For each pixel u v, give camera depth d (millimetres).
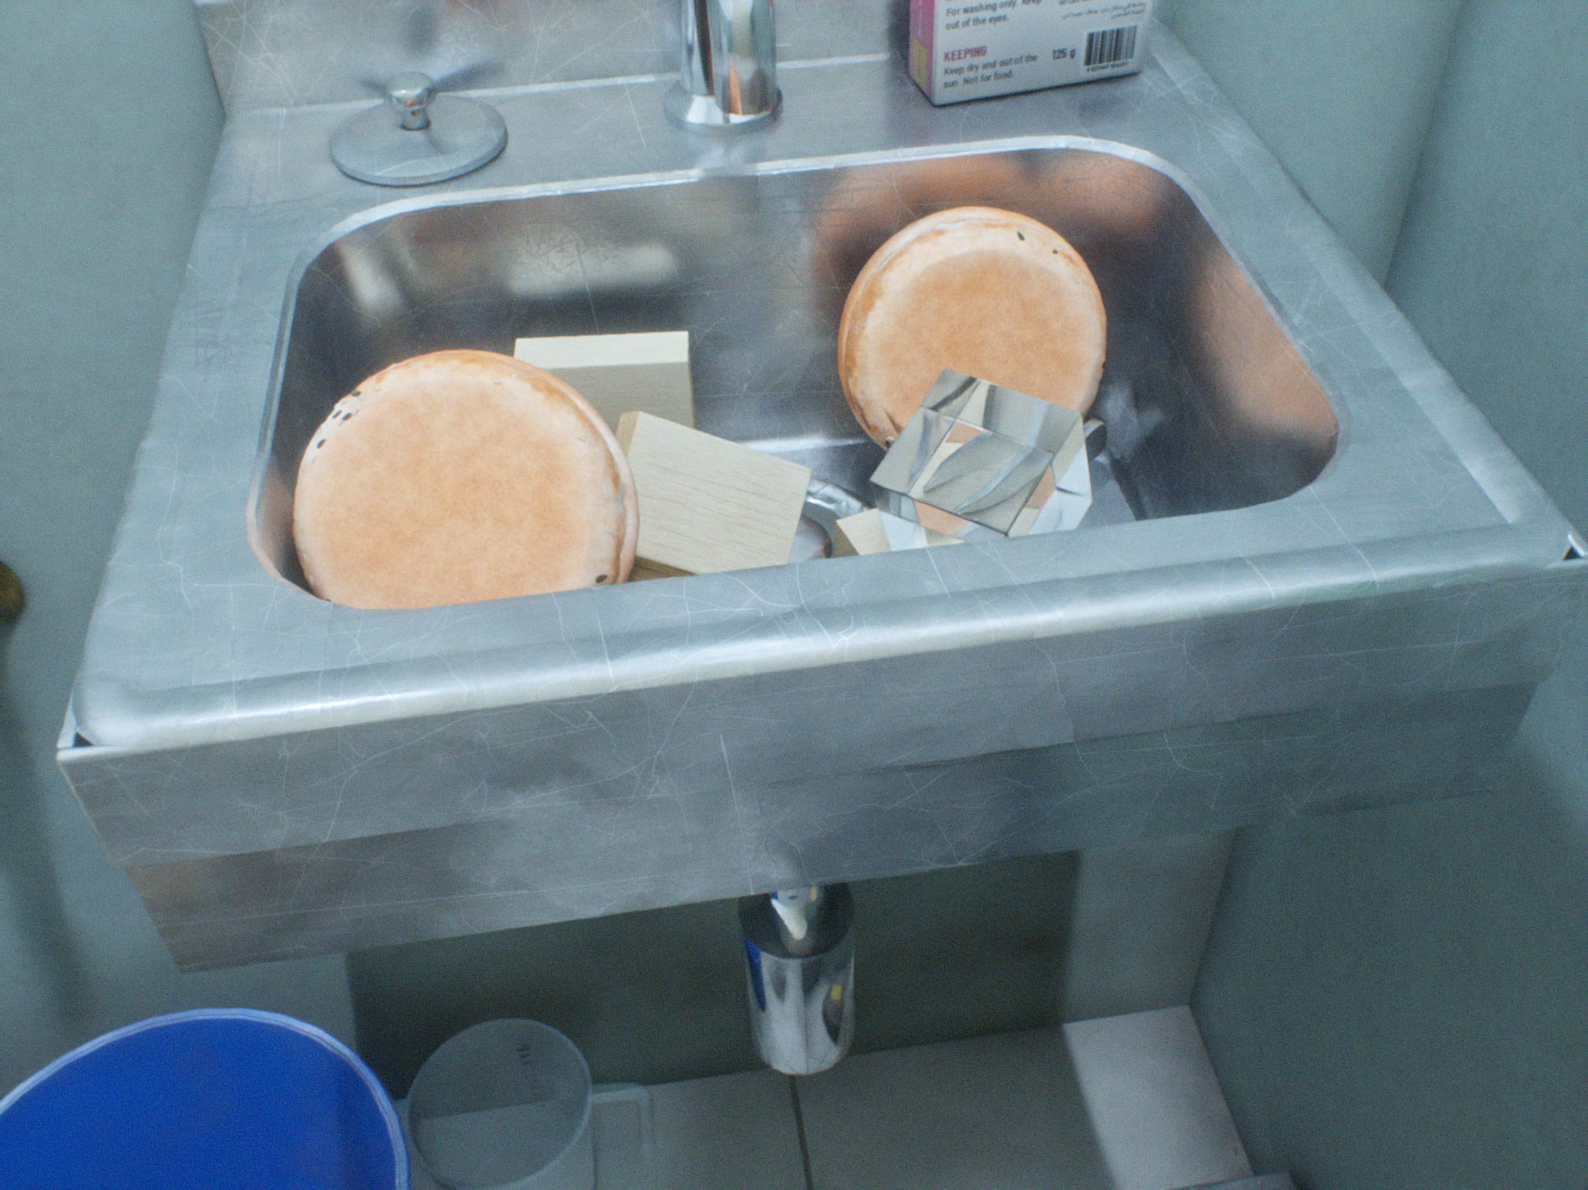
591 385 573
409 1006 1089
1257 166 563
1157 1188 1138
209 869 410
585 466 453
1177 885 1128
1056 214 604
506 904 439
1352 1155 958
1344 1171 974
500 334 603
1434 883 810
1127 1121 1177
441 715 380
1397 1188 900
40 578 785
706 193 581
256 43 603
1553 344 648
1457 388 460
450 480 452
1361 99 711
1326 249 519
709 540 514
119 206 657
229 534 428
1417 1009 847
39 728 855
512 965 1074
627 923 1060
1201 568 406
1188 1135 1167
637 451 502
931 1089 1201
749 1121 1186
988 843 453
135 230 666
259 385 481
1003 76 606
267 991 1052
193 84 627
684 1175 1155
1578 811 672
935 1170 1153
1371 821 875
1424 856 817
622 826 423
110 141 638
